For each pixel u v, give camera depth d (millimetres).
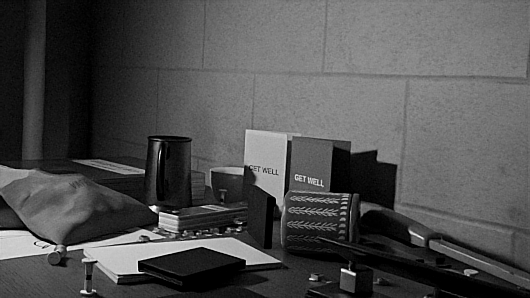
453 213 1031
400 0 1109
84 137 2079
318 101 1264
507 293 591
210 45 1548
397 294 805
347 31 1204
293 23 1319
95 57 2033
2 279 782
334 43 1230
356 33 1187
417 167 1084
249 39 1432
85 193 1023
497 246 974
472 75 1004
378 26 1147
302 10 1298
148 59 1778
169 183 1177
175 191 1181
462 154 1018
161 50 1725
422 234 902
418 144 1082
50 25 1985
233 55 1478
